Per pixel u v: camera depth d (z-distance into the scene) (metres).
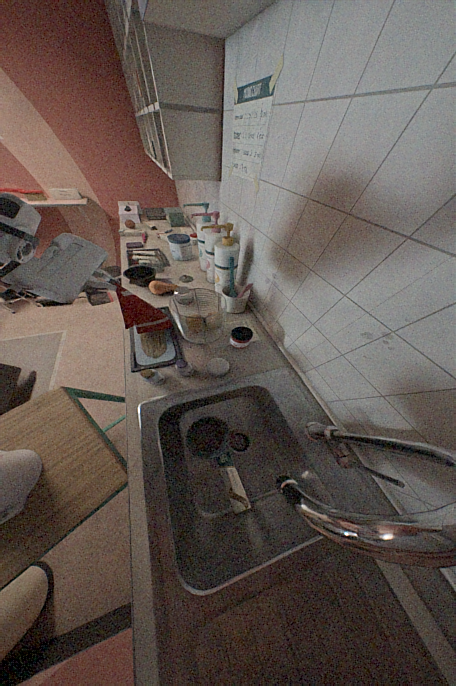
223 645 0.222
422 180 0.168
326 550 0.276
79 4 0.692
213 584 0.254
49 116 0.901
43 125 0.921
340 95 0.206
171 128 0.452
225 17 0.284
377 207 0.207
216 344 0.534
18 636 0.587
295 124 0.270
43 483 0.362
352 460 0.302
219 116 0.454
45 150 0.997
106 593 0.708
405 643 0.231
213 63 0.383
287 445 0.436
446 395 0.203
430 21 0.138
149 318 0.464
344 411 0.372
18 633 0.585
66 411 0.453
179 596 0.242
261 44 0.280
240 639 0.227
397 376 0.248
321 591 0.254
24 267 0.254
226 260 0.520
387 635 0.233
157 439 0.362
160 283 0.632
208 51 0.369
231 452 0.485
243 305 0.596
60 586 0.713
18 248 0.260
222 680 0.209
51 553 0.766
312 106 0.239
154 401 0.410
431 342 0.201
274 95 0.288
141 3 0.287
